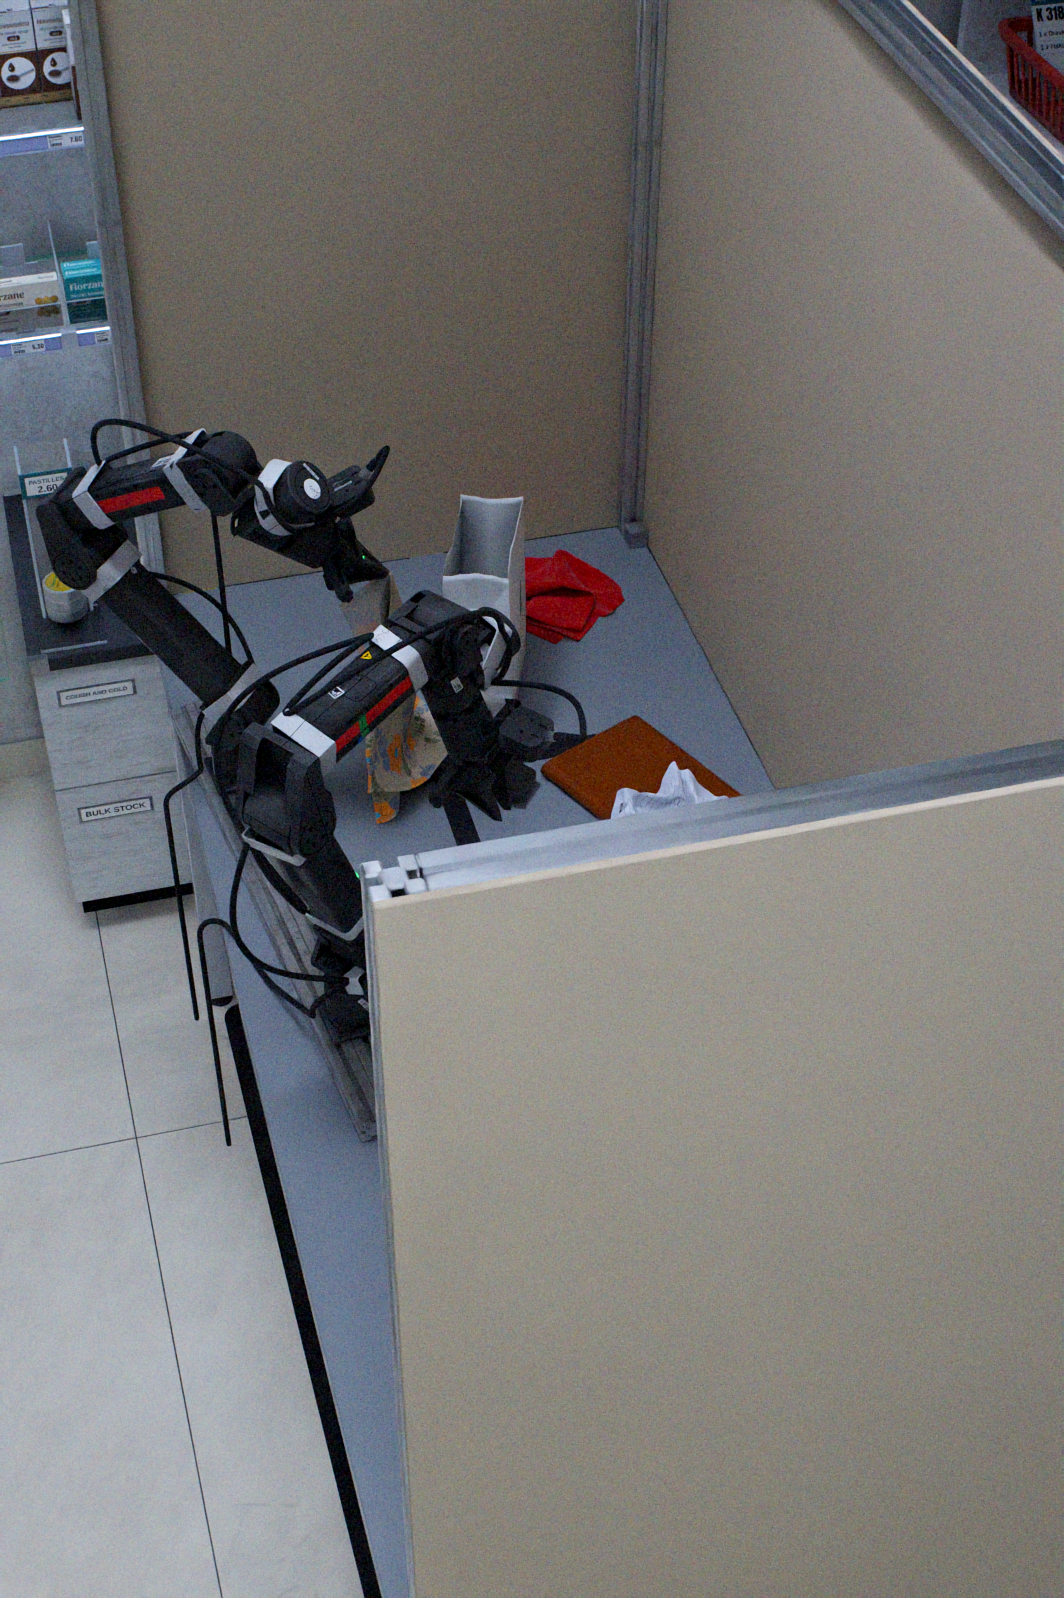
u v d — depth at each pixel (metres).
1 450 3.542
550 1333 1.445
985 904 1.261
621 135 2.772
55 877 3.806
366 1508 2.053
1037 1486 1.788
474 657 2.254
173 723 2.866
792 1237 1.441
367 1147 2.367
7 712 3.901
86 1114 3.423
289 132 2.656
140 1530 2.904
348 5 2.565
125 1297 3.176
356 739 2.169
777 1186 1.397
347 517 2.466
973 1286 1.544
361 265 2.804
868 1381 1.596
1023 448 1.921
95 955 3.671
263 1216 3.283
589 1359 1.478
